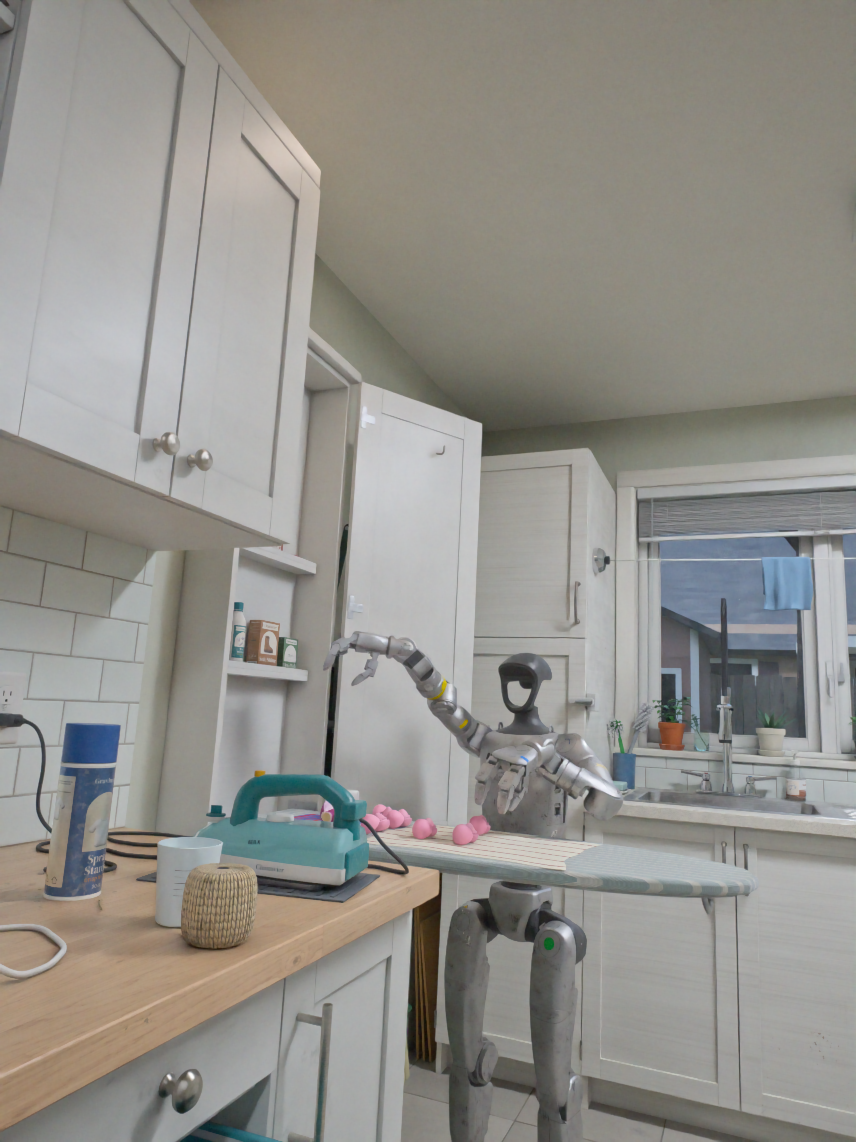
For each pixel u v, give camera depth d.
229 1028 0.783
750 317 2.407
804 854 2.197
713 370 2.781
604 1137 2.156
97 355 1.020
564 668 2.559
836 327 2.441
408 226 2.037
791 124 1.628
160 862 0.850
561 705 2.540
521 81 1.552
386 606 2.036
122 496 1.133
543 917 1.753
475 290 2.330
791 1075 2.112
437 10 1.403
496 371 2.876
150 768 1.532
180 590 1.625
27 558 1.272
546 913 1.752
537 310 2.428
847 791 2.692
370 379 2.480
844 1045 2.079
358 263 2.218
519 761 1.511
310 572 1.981
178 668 1.589
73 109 0.992
